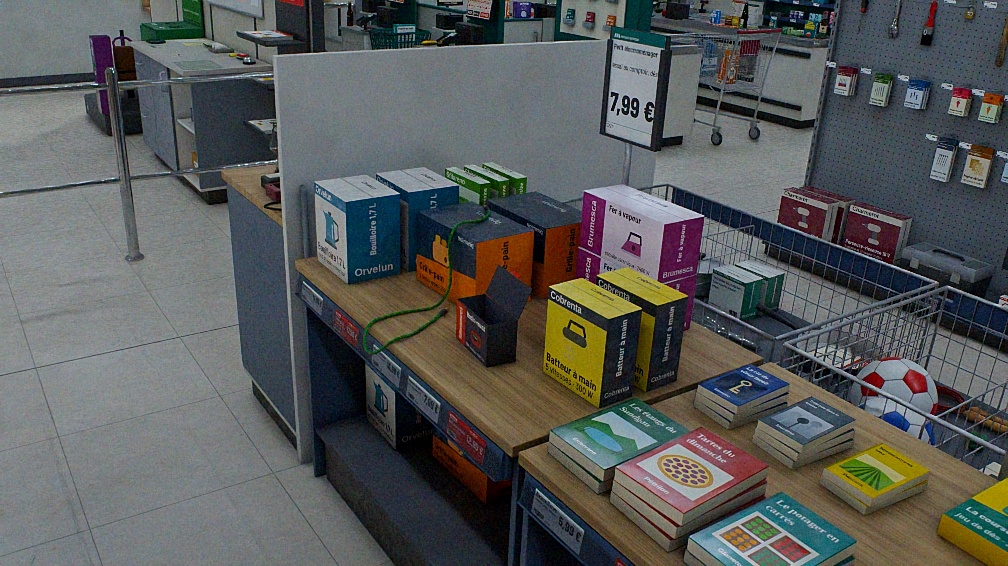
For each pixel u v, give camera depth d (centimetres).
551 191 317.3
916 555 144.8
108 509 269.7
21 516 264.2
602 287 198.5
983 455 221.3
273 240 274.6
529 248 230.9
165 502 274.5
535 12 884.1
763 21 933.3
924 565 142.5
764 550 135.9
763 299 295.7
